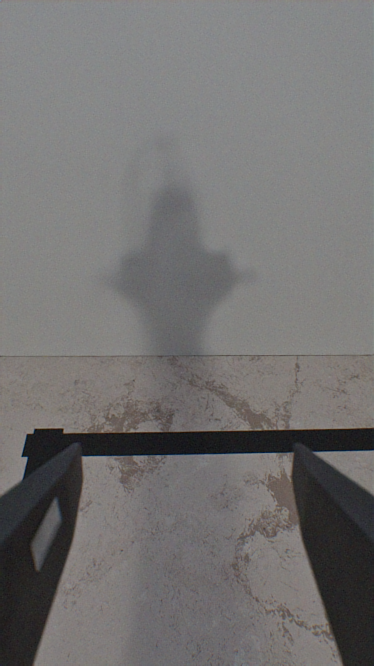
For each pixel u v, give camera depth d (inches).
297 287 28.95
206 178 24.94
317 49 21.66
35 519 3.66
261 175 24.95
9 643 3.33
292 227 26.69
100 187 25.01
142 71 21.95
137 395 28.76
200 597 19.82
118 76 22.03
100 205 25.57
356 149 24.33
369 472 24.88
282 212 26.17
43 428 26.60
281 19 20.93
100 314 29.54
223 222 26.38
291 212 26.18
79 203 25.46
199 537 21.89
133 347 31.09
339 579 3.69
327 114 23.31
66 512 4.28
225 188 25.28
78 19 20.65
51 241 26.65
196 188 25.23
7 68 21.64
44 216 25.80
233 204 25.81
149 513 22.77
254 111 23.13
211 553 21.32
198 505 23.17
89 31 20.94
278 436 26.60
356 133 23.87
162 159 24.30
